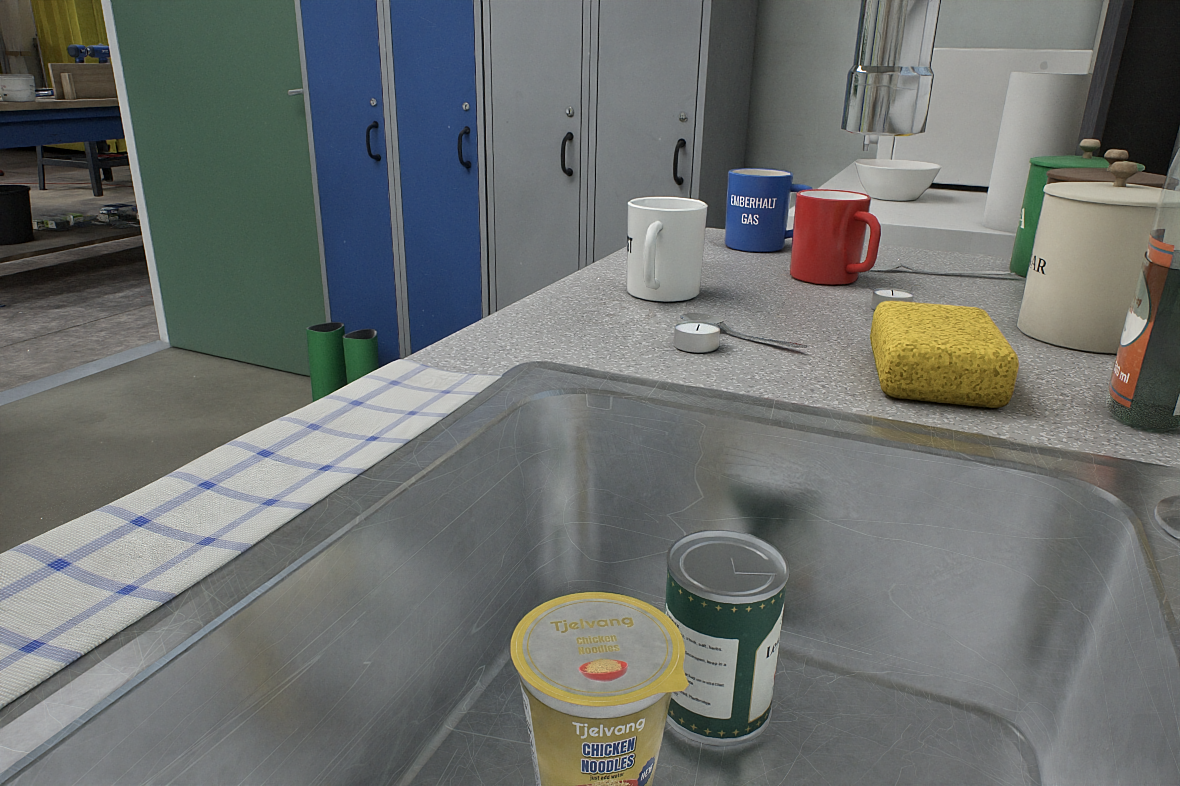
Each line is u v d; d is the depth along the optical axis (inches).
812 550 22.59
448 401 22.71
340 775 17.25
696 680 20.03
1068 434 21.90
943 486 20.77
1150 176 31.33
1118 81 41.58
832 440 21.58
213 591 14.62
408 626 19.00
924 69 9.85
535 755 17.76
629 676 16.66
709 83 78.39
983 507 20.52
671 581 20.00
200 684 13.64
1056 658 19.93
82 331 142.06
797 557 22.82
